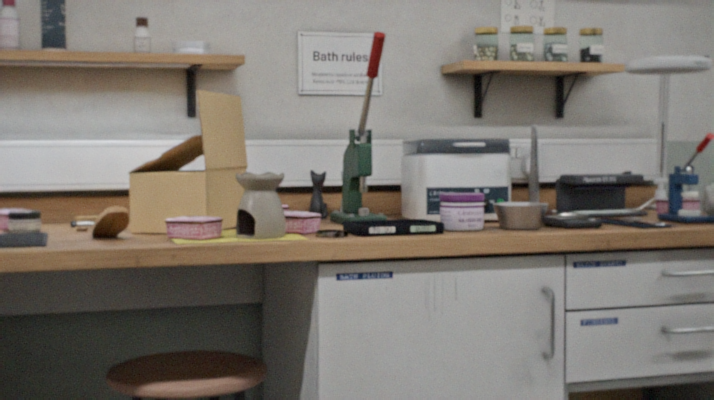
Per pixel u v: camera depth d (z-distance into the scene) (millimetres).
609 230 1882
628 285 1908
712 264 1960
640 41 2540
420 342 1792
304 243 1700
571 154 2453
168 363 1938
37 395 2164
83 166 2124
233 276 2242
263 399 2294
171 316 2237
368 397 1770
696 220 2025
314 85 2298
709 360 1969
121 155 2146
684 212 2055
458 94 2406
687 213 2052
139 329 2218
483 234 1811
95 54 1997
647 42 2546
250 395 2299
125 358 2213
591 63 2337
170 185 1849
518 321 1846
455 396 1817
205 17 2223
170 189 1849
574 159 2456
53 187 2109
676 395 2457
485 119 2429
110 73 2171
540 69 2300
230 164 1960
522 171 2402
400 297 1777
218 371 1866
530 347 1856
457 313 1810
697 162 2607
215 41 2233
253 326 2292
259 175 1801
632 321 1915
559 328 1871
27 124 2128
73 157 2117
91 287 2155
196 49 2079
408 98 2370
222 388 1792
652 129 2564
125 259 1616
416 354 1791
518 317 1845
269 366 2208
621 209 2339
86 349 2188
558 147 2442
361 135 2042
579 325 1883
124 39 2176
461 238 1782
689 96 2590
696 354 1960
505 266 1832
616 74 2525
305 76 2291
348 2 2315
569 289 1872
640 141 2507
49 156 2103
